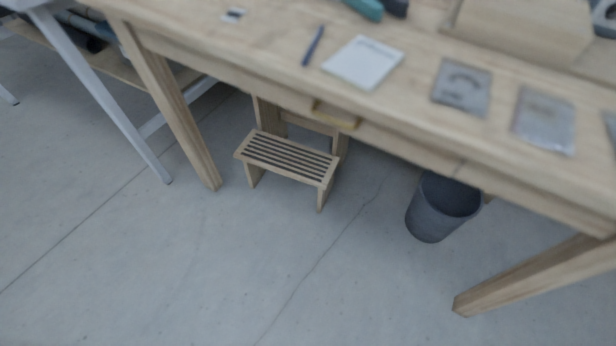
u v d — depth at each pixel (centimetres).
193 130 95.7
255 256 109.1
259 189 126.2
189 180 125.3
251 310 98.4
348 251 114.0
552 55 54.1
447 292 108.7
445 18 60.5
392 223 123.2
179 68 119.1
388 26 59.1
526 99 48.5
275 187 127.7
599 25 61.4
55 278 97.9
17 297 93.6
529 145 42.8
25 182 117.0
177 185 123.2
